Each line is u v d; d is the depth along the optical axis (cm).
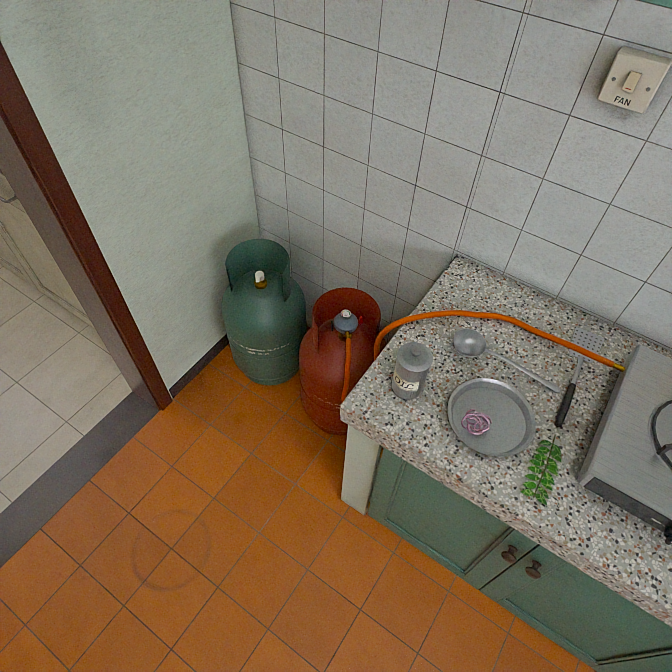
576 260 121.6
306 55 126.8
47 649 146.0
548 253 124.8
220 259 179.5
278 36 127.8
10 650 145.7
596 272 120.6
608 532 97.2
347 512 171.5
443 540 141.7
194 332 187.6
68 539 164.2
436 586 158.4
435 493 123.6
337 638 149.4
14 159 107.5
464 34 101.9
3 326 214.9
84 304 152.8
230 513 170.4
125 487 174.8
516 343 123.8
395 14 107.2
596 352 122.3
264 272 175.8
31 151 103.9
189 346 189.2
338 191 152.6
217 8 127.5
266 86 141.2
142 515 169.3
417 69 112.5
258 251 172.4
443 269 149.1
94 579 157.3
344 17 114.2
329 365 156.7
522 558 118.0
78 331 214.2
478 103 109.7
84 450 182.5
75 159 114.4
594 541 96.1
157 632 149.2
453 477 103.9
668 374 109.0
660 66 84.3
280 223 180.3
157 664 144.5
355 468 145.6
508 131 110.0
